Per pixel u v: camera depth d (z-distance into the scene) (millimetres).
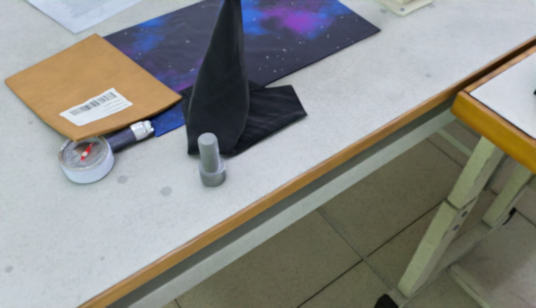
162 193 502
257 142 553
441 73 641
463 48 679
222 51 503
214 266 541
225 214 485
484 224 1284
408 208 1390
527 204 1405
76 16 721
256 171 524
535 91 611
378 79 631
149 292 491
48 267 444
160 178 516
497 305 1139
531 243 1317
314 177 541
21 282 433
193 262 514
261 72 634
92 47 659
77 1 748
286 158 537
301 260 1273
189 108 537
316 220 1358
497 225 1286
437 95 613
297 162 533
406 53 670
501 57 668
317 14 728
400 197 1416
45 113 567
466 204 847
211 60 508
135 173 520
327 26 707
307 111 588
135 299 486
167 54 657
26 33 691
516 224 1358
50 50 665
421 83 627
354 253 1289
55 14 722
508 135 579
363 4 754
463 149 1326
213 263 534
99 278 437
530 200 1414
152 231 471
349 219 1362
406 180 1459
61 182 510
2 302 421
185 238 466
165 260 455
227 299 1198
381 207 1391
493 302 1144
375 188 1437
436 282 1235
